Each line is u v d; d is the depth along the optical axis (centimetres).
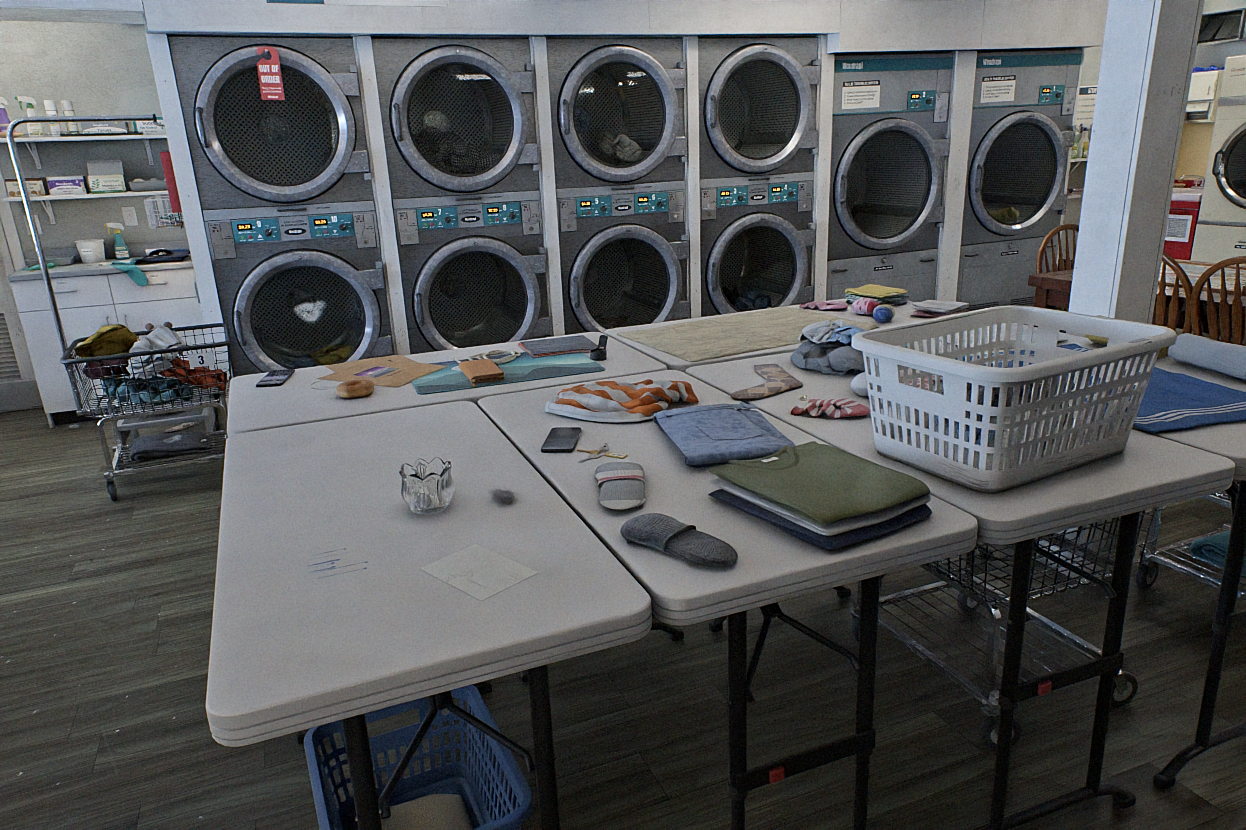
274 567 144.7
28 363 553.1
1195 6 247.8
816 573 137.5
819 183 591.4
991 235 662.6
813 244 599.8
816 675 252.1
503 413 221.3
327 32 445.5
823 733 228.1
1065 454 166.3
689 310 582.4
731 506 160.0
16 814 214.7
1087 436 167.7
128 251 547.0
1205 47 724.6
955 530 147.0
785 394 226.5
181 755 231.8
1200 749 207.0
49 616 305.8
